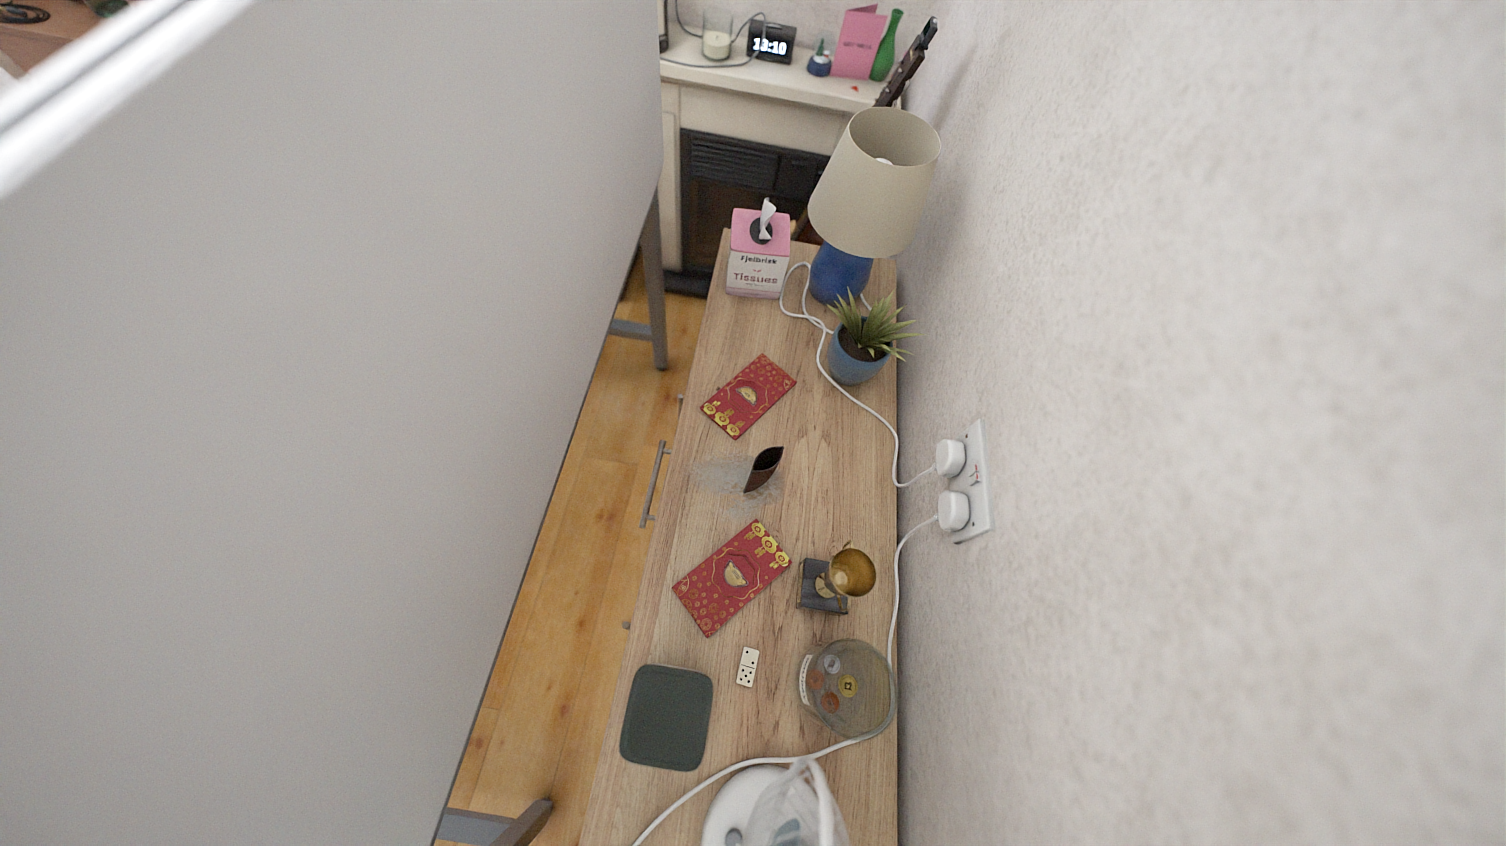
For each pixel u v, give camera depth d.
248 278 0.239
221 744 0.269
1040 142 0.611
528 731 1.278
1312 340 0.281
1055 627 0.439
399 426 0.368
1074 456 0.454
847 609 0.585
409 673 0.441
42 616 0.185
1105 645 0.383
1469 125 0.233
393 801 0.453
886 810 0.625
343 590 0.340
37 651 0.186
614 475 1.618
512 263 0.495
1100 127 0.502
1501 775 0.191
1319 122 0.298
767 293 0.979
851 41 1.211
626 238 0.901
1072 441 0.460
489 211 0.437
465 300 0.425
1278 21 0.335
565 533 1.517
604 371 1.795
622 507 1.571
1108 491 0.407
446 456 0.438
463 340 0.432
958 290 0.775
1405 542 0.229
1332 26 0.300
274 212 0.246
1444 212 0.236
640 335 1.633
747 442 0.844
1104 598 0.392
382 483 0.361
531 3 0.445
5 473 0.169
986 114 0.789
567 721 1.296
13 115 0.173
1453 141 0.237
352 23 0.270
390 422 0.358
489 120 0.413
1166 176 0.406
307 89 0.251
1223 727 0.291
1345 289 0.270
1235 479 0.309
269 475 0.269
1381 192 0.262
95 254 0.182
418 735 0.476
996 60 0.789
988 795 0.488
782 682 0.681
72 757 0.202
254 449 0.257
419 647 0.450
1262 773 0.268
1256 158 0.333
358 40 0.276
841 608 0.611
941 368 0.786
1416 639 0.220
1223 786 0.285
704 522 0.773
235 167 0.224
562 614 1.412
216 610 0.252
